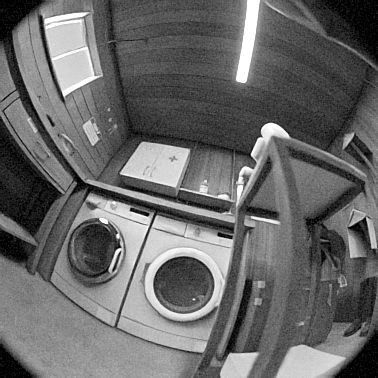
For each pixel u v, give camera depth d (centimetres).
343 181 26.9
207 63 116.5
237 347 41.6
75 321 36.9
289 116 134.7
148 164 164.2
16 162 58.4
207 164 196.6
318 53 47.0
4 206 50.1
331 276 84.4
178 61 121.1
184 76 137.6
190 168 192.0
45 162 57.7
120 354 28.9
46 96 65.1
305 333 21.1
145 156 171.9
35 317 18.5
